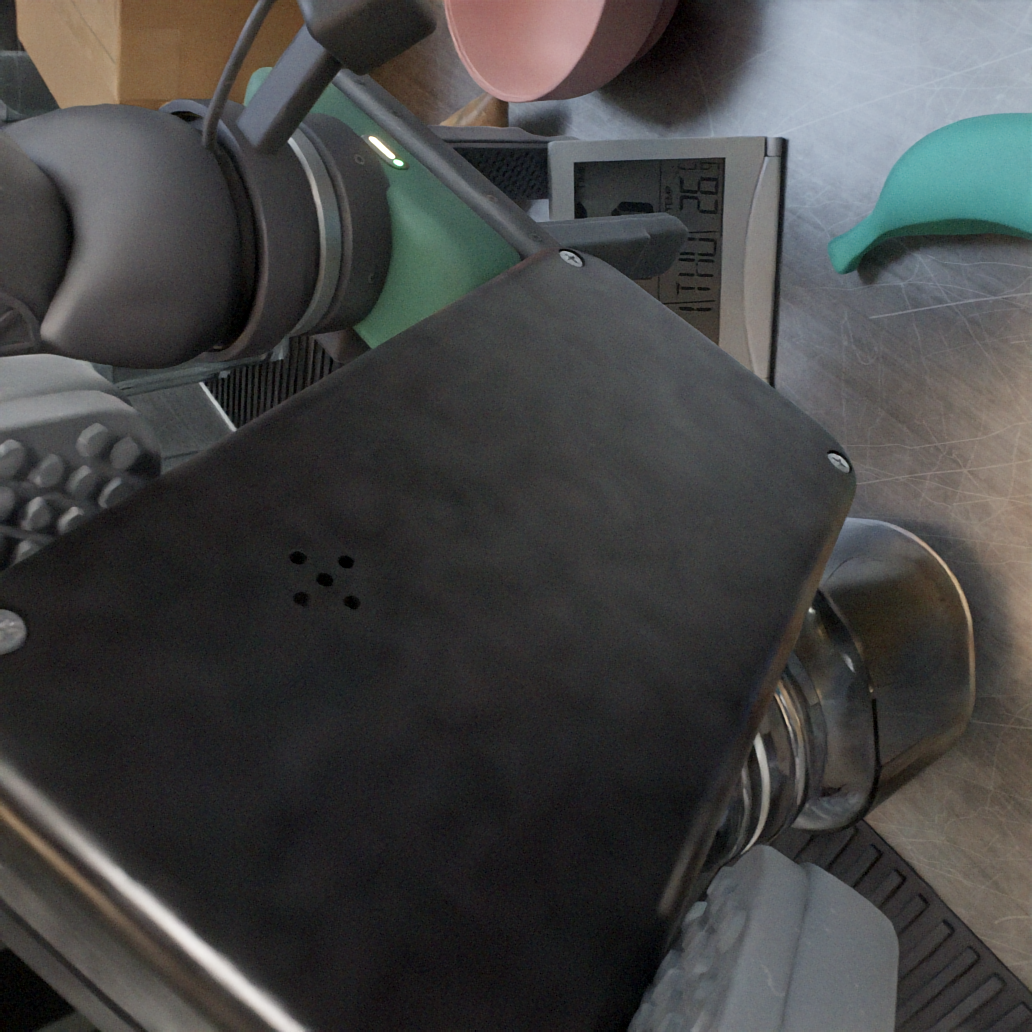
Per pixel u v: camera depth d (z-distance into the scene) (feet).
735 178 1.253
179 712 0.231
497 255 0.865
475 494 0.330
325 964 0.208
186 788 0.220
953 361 1.133
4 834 0.206
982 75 1.020
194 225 0.713
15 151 0.652
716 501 0.391
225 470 0.288
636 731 0.292
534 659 0.293
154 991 0.208
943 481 1.183
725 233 1.277
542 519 0.336
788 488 0.422
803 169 1.232
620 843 0.263
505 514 0.330
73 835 0.204
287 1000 0.200
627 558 0.343
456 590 0.297
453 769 0.255
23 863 0.209
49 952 0.233
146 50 1.834
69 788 0.209
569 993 0.228
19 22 2.358
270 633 0.257
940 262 1.115
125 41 1.799
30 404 0.240
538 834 0.253
